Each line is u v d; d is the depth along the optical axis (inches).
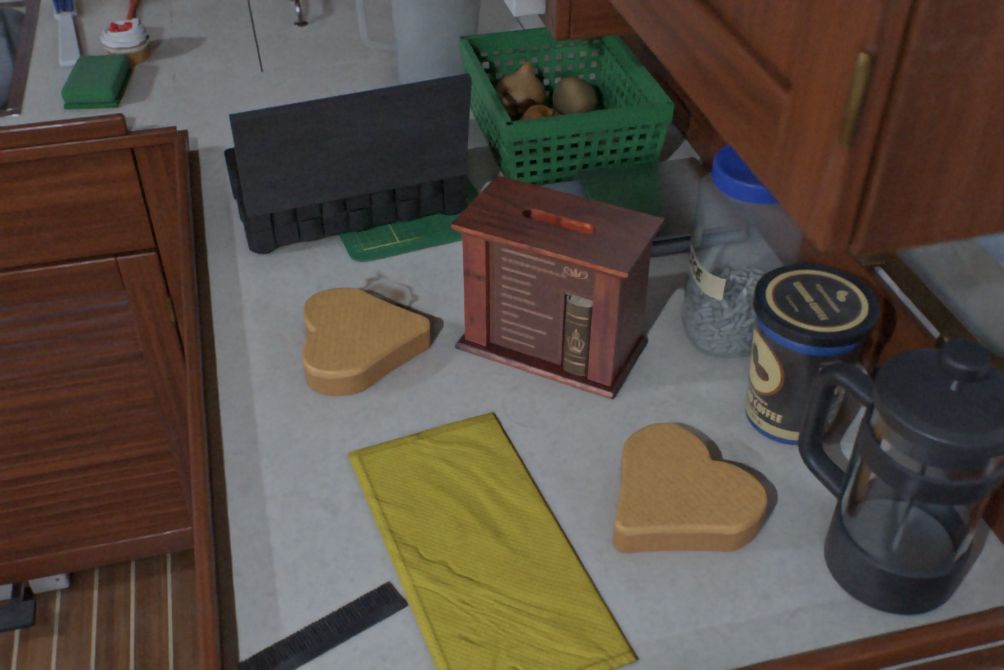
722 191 37.24
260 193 43.36
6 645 72.28
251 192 43.15
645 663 30.68
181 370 64.74
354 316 40.93
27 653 71.80
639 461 35.12
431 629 31.39
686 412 38.58
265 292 44.08
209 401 39.09
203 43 62.27
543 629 31.37
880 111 18.44
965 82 18.35
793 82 20.17
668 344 41.49
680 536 33.28
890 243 20.34
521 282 38.50
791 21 20.42
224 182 50.63
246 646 31.15
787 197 21.11
